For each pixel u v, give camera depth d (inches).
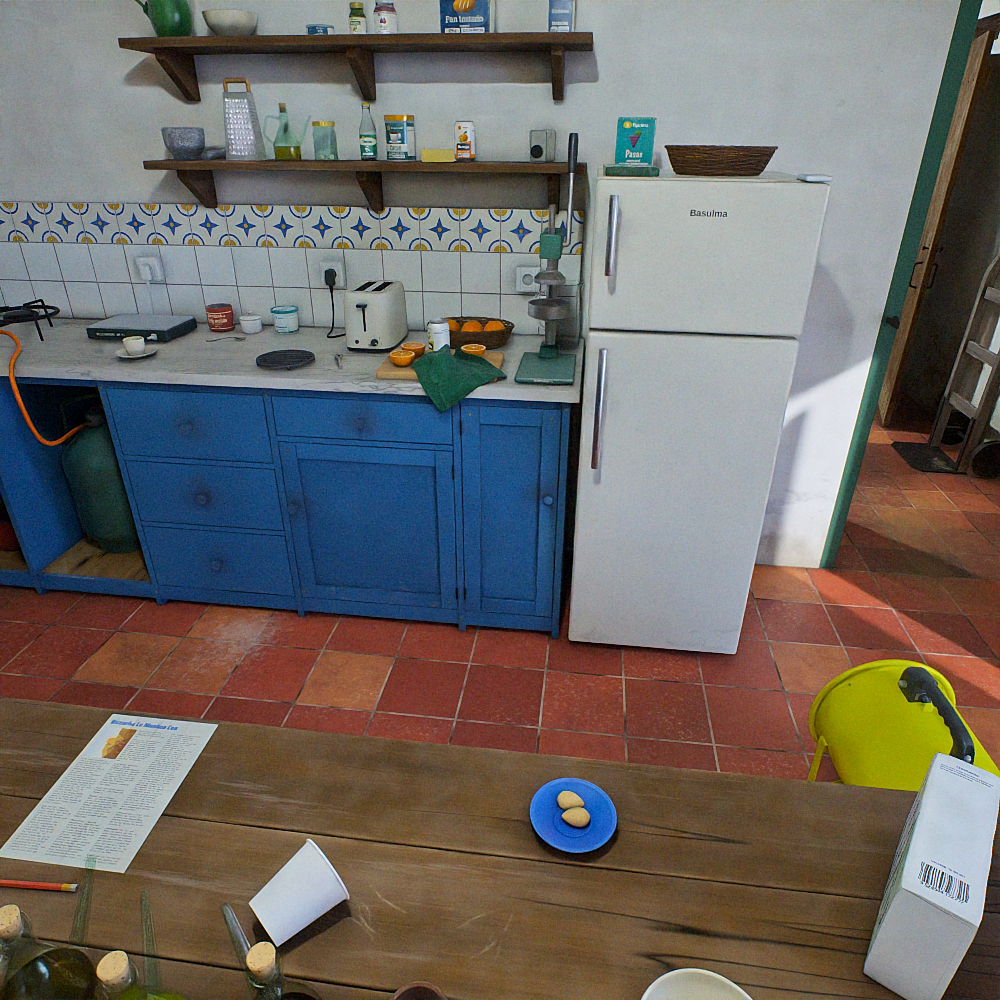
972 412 139.72
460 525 88.06
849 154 84.08
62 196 98.28
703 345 71.77
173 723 40.54
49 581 101.20
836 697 67.55
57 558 104.90
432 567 91.89
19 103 93.24
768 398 73.45
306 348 91.99
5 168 97.44
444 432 82.43
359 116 88.90
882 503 130.25
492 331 89.64
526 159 88.86
